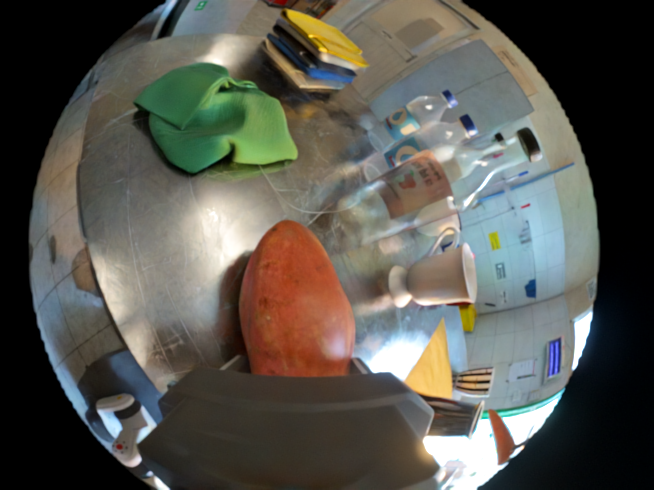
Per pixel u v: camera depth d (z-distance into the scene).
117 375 0.386
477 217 1.626
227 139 0.165
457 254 0.222
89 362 0.376
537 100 0.521
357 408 0.056
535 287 1.204
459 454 2.129
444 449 2.029
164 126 0.135
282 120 0.205
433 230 0.370
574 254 0.723
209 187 0.178
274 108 0.198
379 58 1.559
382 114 1.469
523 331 1.176
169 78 0.123
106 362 0.372
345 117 0.358
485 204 1.513
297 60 0.269
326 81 0.352
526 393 0.613
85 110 0.397
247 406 0.056
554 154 0.669
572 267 0.766
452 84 0.939
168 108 0.133
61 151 0.311
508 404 0.697
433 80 1.023
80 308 0.427
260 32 1.574
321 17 1.565
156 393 0.465
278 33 0.245
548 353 0.645
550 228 0.986
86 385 0.246
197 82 0.132
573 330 0.463
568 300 0.770
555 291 1.021
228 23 0.759
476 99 0.872
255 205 0.204
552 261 1.030
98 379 0.313
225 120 0.173
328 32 0.261
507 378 0.931
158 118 0.132
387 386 0.066
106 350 0.472
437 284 0.237
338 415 0.054
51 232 0.324
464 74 0.816
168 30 0.572
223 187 0.186
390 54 1.450
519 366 0.913
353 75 0.340
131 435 0.149
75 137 0.394
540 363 0.701
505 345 1.253
